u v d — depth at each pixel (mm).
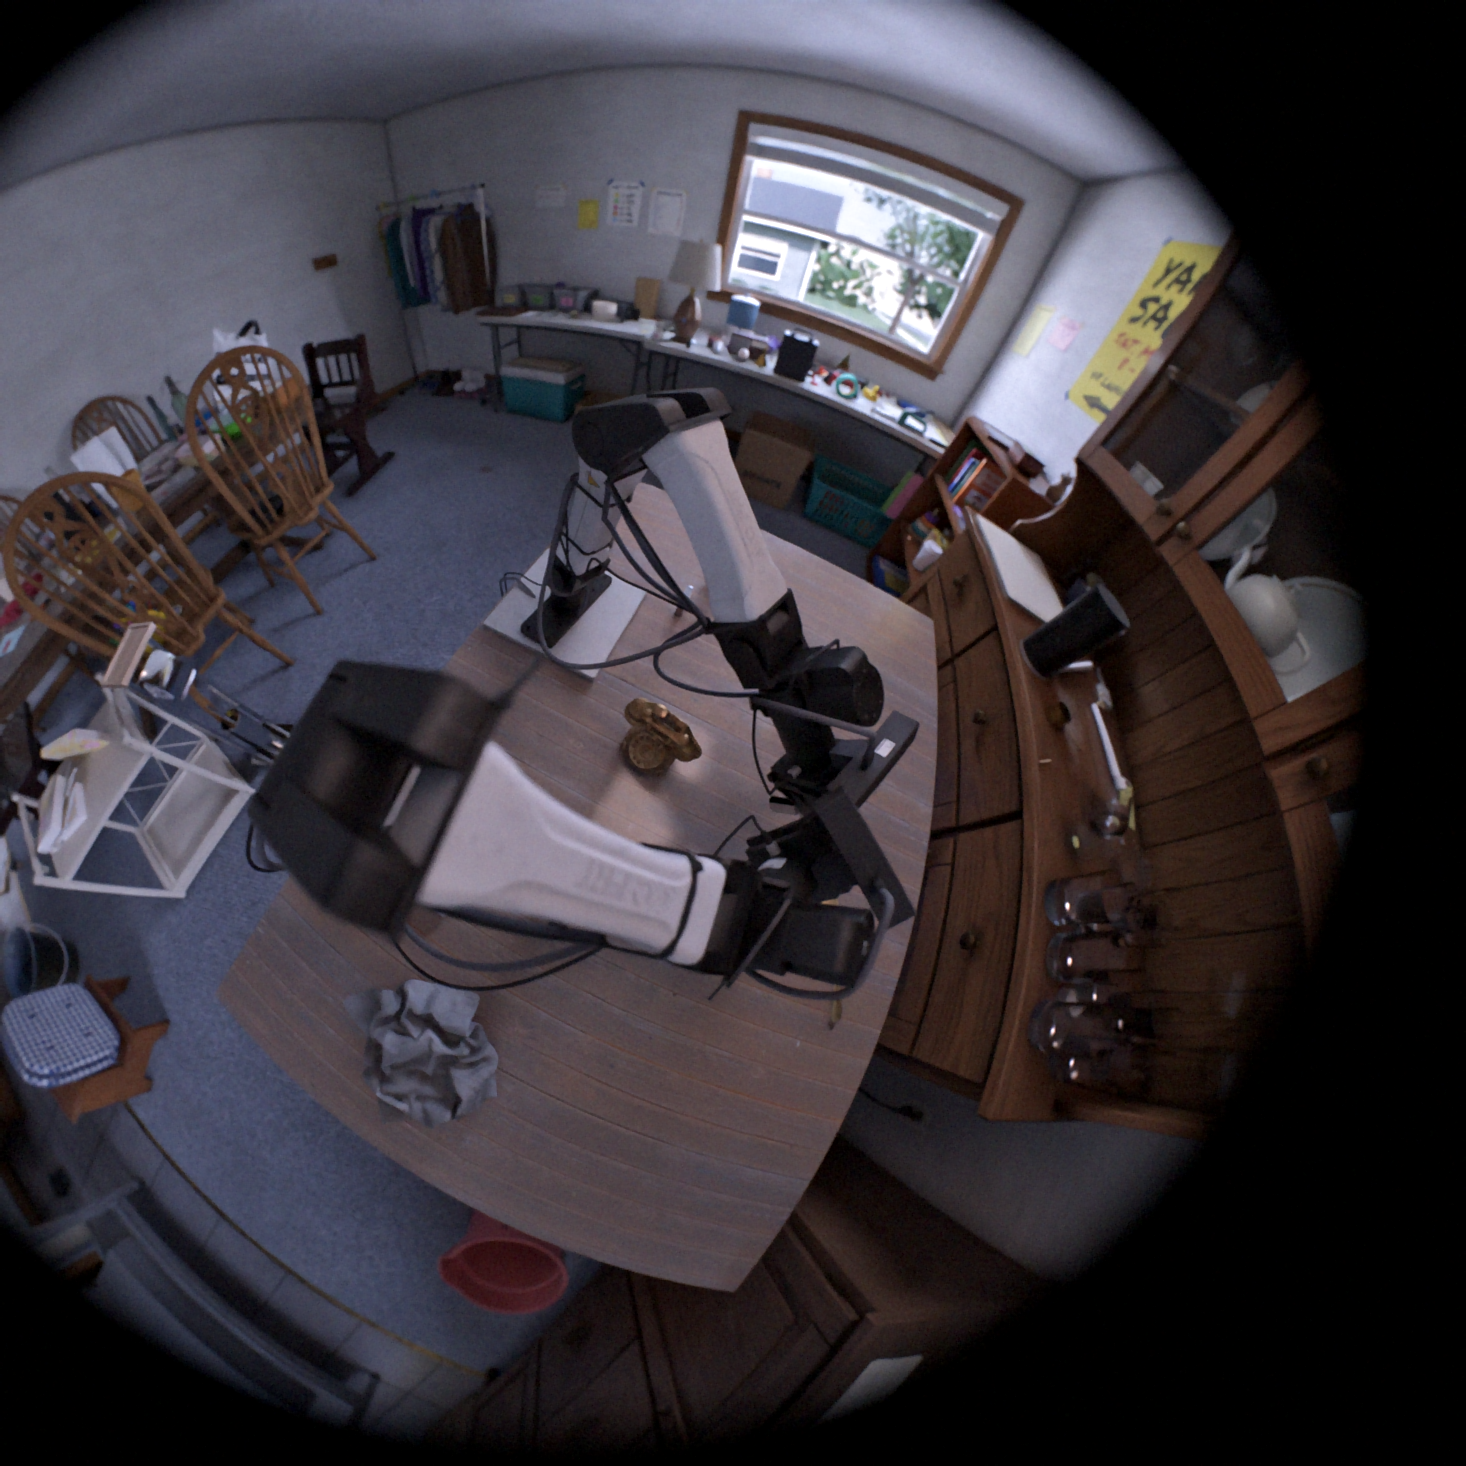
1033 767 385
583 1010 392
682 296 1774
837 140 678
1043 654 450
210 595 1031
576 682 632
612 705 612
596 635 662
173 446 1148
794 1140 274
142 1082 503
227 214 933
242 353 719
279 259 1369
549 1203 243
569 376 2174
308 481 1251
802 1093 311
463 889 118
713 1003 392
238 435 1084
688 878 187
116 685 593
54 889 800
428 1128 295
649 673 642
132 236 630
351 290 1923
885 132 547
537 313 1889
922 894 534
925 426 1233
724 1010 386
